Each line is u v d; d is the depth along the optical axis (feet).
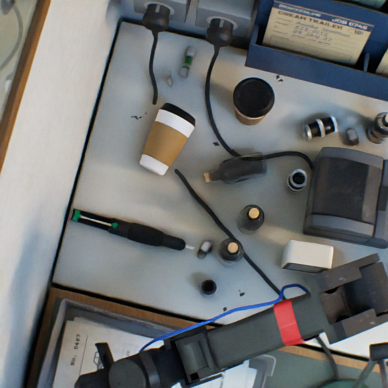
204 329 4.182
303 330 3.730
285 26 4.585
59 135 4.307
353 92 5.024
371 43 4.597
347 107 5.241
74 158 4.944
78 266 5.022
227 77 5.255
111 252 5.042
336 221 4.732
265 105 4.865
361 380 4.258
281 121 5.213
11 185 3.501
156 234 4.977
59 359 4.869
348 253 5.077
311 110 5.231
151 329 4.949
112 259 5.035
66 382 4.846
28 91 3.405
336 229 4.750
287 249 4.834
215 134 5.176
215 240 5.071
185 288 5.015
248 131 5.196
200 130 5.190
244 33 4.829
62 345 4.884
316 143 5.194
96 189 5.108
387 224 4.818
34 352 4.932
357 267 3.739
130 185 5.118
